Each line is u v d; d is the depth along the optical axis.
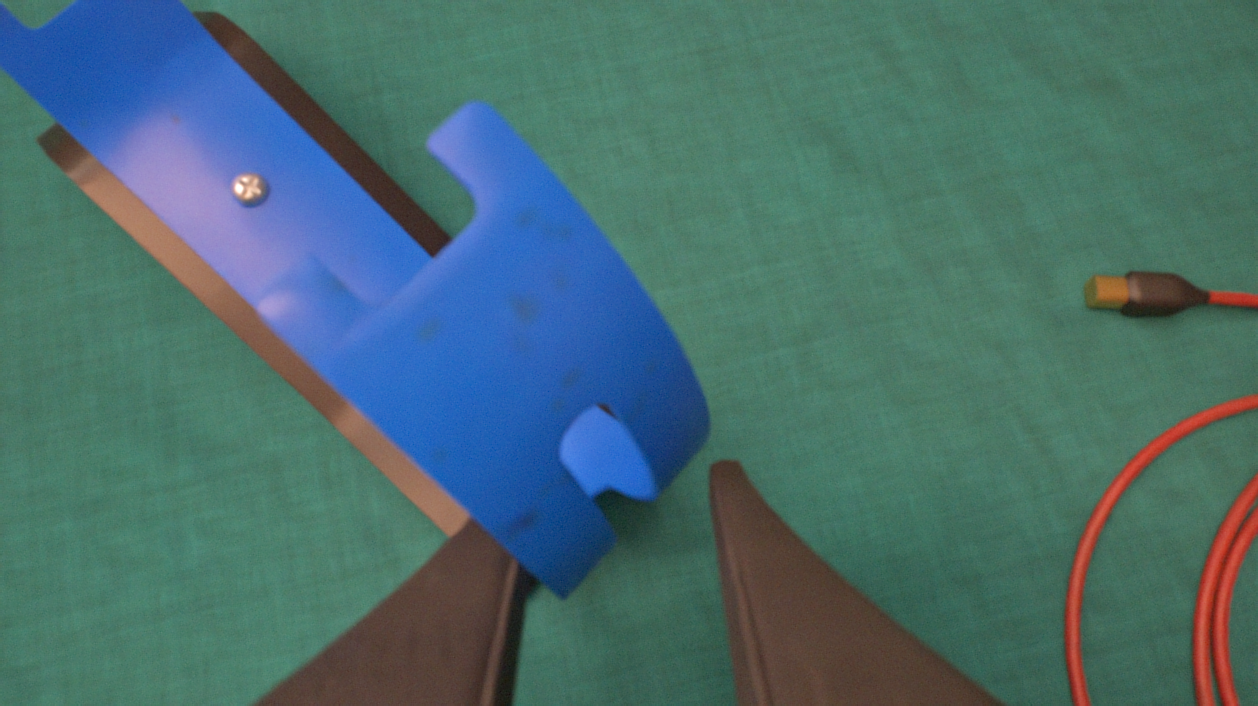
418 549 0.216
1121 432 0.223
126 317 0.234
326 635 0.210
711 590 0.213
